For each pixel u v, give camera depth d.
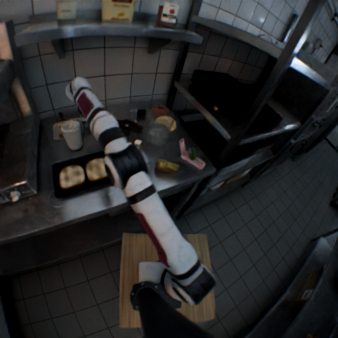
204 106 0.785
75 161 0.592
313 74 0.500
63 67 0.580
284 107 1.202
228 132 0.691
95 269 1.043
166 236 0.269
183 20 0.651
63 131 0.539
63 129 0.544
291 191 2.074
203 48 0.844
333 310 0.646
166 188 0.635
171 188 0.659
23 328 0.574
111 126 0.279
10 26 0.285
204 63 0.945
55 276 0.912
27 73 0.497
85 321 0.779
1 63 0.305
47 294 0.807
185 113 1.274
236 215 1.633
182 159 0.745
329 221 1.893
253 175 1.695
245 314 1.014
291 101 1.193
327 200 2.190
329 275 0.838
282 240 1.545
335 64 1.441
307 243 1.574
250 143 1.191
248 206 1.738
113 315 0.864
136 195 0.263
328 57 1.500
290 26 0.842
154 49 0.658
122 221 1.152
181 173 0.695
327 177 2.650
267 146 1.237
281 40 0.964
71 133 0.547
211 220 1.538
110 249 1.170
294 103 1.174
